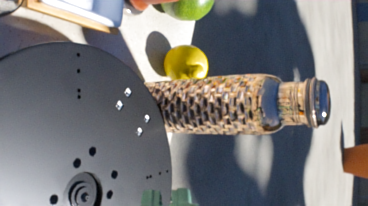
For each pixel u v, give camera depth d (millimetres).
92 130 312
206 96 374
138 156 368
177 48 495
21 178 246
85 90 306
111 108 335
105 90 329
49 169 269
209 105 371
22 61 251
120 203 340
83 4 362
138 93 372
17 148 244
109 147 330
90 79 312
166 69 502
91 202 308
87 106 308
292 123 343
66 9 312
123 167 346
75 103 296
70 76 292
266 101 338
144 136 378
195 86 391
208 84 382
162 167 405
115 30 385
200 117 381
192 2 472
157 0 421
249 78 361
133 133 362
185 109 389
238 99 352
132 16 463
